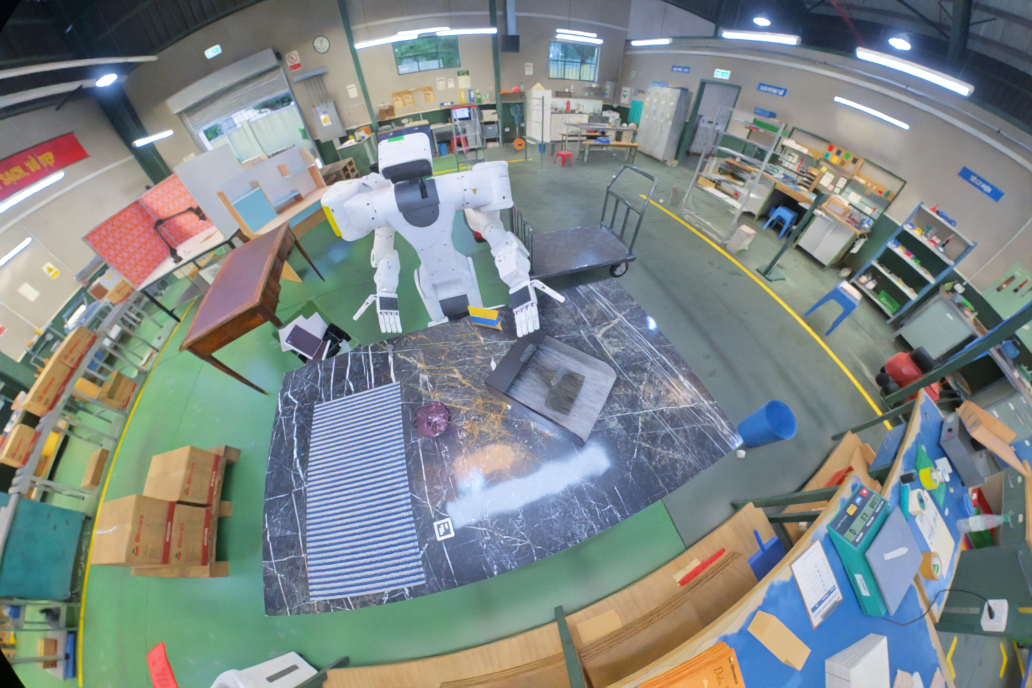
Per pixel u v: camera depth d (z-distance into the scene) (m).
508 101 5.333
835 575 0.358
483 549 0.496
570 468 0.616
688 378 0.774
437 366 0.808
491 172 0.604
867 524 0.376
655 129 4.938
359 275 2.391
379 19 2.929
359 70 3.552
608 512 0.546
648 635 0.621
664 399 0.730
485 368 0.804
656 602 0.758
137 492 0.818
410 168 0.474
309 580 0.400
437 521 0.531
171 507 0.623
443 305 0.922
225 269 1.369
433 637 0.772
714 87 5.985
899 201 1.603
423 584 0.438
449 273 0.800
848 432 1.112
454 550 0.492
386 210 0.546
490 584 0.945
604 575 0.963
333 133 4.272
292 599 0.363
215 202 1.636
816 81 1.870
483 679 0.566
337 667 0.563
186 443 1.173
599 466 0.617
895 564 0.260
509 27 3.760
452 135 5.546
